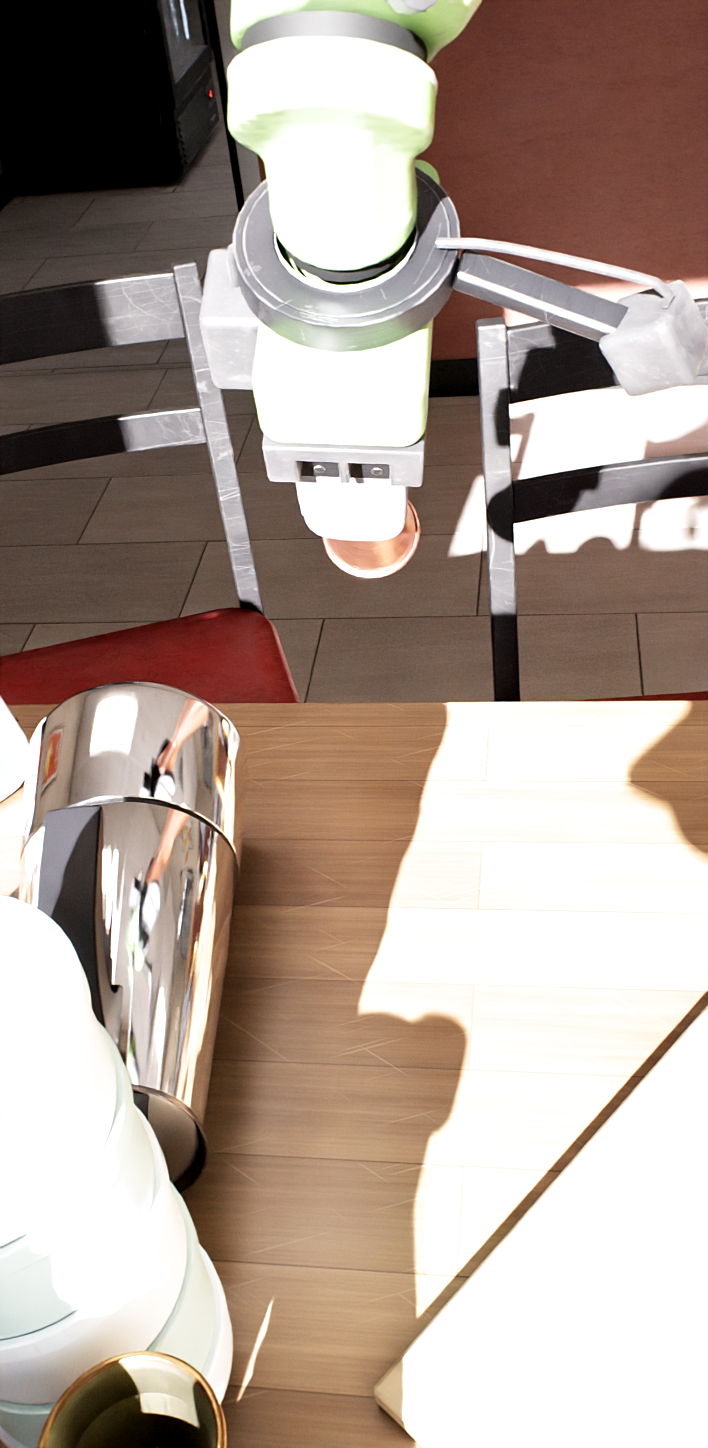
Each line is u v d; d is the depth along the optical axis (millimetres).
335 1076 510
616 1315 416
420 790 633
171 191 4894
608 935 550
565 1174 456
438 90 2842
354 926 570
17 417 3491
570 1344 411
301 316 384
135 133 4828
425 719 674
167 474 3146
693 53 2733
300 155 342
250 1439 409
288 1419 412
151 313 1150
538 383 988
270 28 320
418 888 583
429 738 662
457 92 2839
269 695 1181
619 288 3073
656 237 2986
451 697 2361
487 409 986
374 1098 501
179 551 2861
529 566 2665
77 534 2968
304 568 2753
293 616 2619
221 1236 463
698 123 2819
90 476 3182
